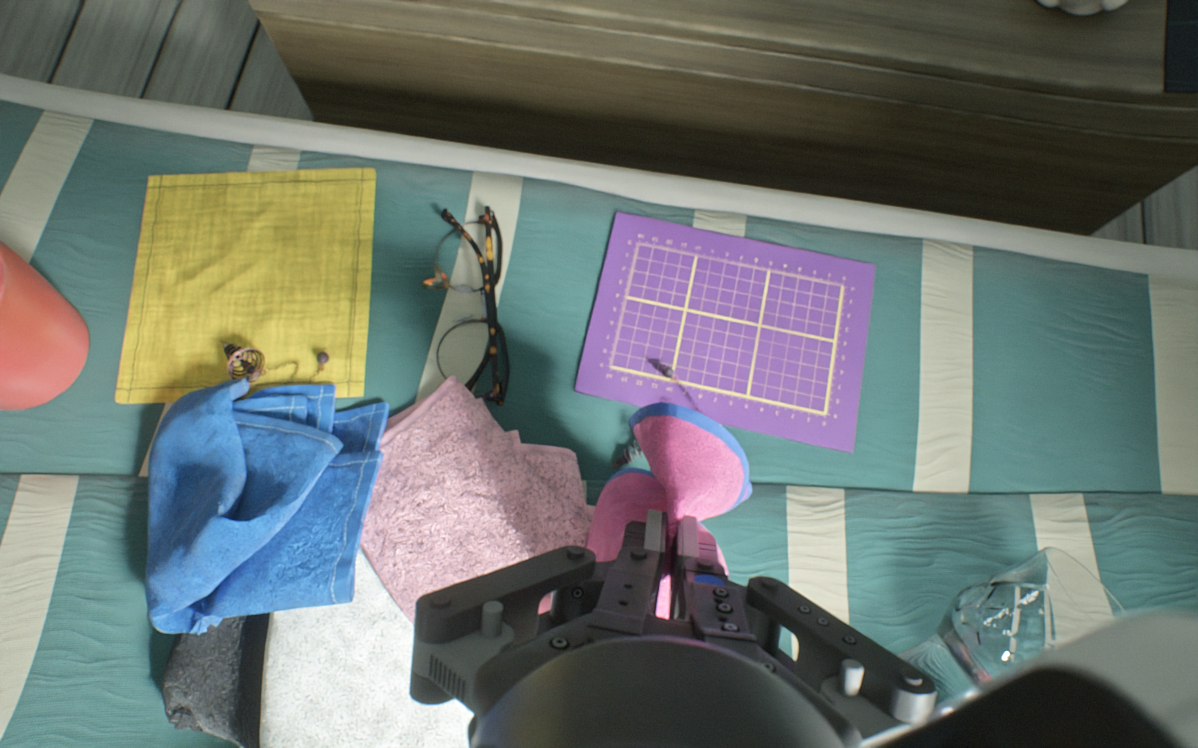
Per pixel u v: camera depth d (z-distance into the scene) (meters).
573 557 0.215
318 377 0.481
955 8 0.713
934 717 0.069
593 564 0.215
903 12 0.710
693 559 0.223
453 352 0.489
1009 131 0.768
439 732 0.379
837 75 0.732
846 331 0.494
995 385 0.488
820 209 0.530
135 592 0.440
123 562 0.445
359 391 0.479
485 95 0.852
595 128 0.880
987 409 0.483
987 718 0.066
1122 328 0.501
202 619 0.390
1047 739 0.061
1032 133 0.765
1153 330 0.501
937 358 0.493
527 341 0.492
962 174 0.853
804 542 0.455
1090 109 0.719
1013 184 0.855
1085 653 0.066
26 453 0.465
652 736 0.106
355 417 0.467
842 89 0.750
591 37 0.736
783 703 0.123
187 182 0.520
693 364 0.485
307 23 0.779
